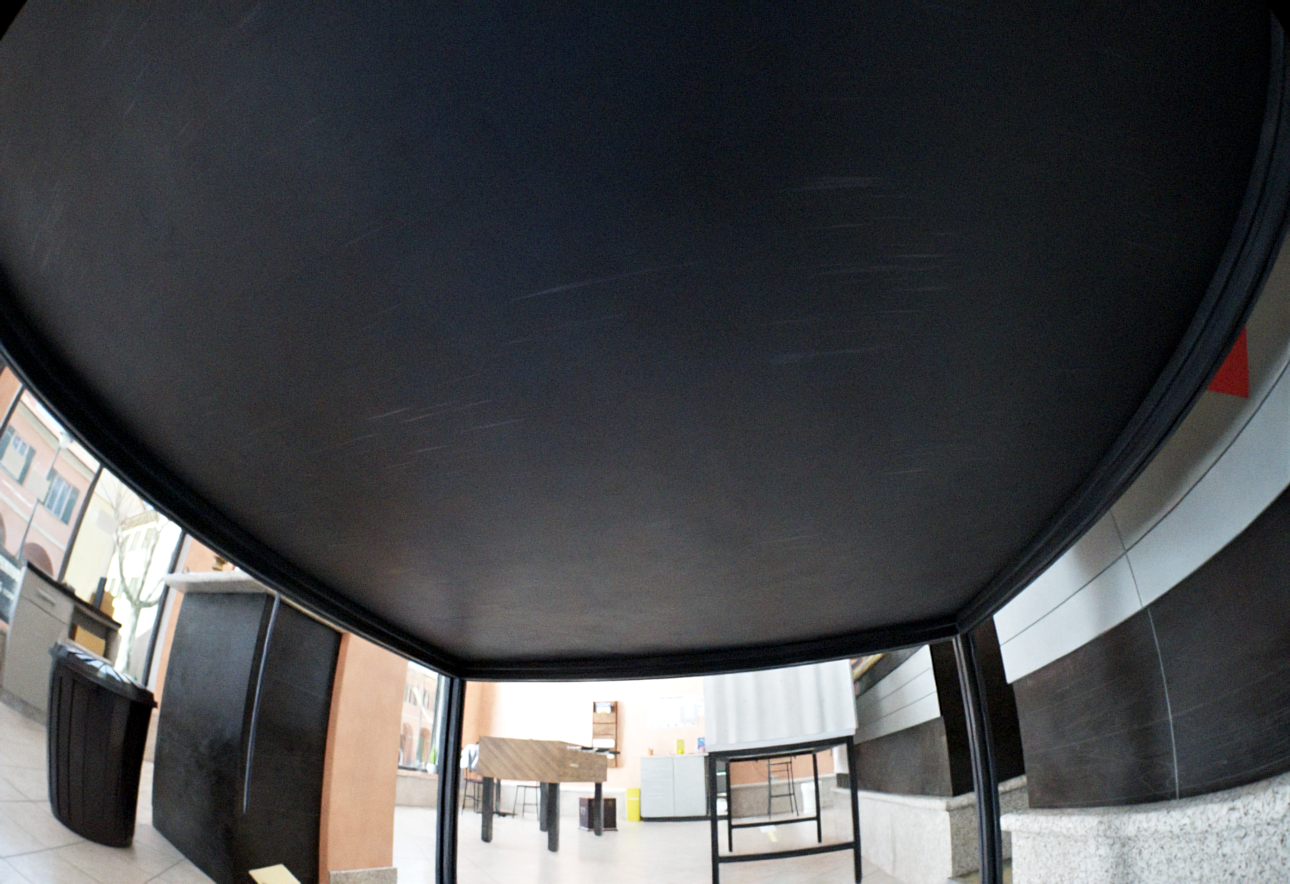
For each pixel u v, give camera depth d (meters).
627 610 0.614
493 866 2.384
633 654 0.811
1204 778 0.227
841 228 0.192
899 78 0.128
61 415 0.190
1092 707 0.532
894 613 0.682
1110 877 0.337
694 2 0.113
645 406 0.298
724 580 0.534
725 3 0.113
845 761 2.905
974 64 0.112
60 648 0.625
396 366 0.259
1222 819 0.149
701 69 0.136
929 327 0.236
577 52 0.130
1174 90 0.066
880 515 0.418
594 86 0.142
